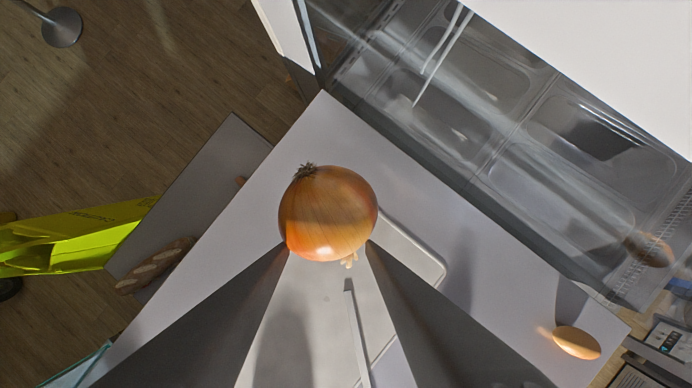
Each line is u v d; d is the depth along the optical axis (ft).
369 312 1.272
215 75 5.002
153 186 4.918
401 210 1.302
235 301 0.258
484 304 1.248
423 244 1.284
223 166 2.175
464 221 1.280
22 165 5.101
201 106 4.975
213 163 2.182
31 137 5.132
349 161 1.334
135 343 1.331
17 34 5.308
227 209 1.353
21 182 5.077
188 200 2.172
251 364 1.287
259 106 4.909
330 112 1.357
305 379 1.267
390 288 0.333
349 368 1.259
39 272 2.096
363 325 1.269
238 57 5.001
